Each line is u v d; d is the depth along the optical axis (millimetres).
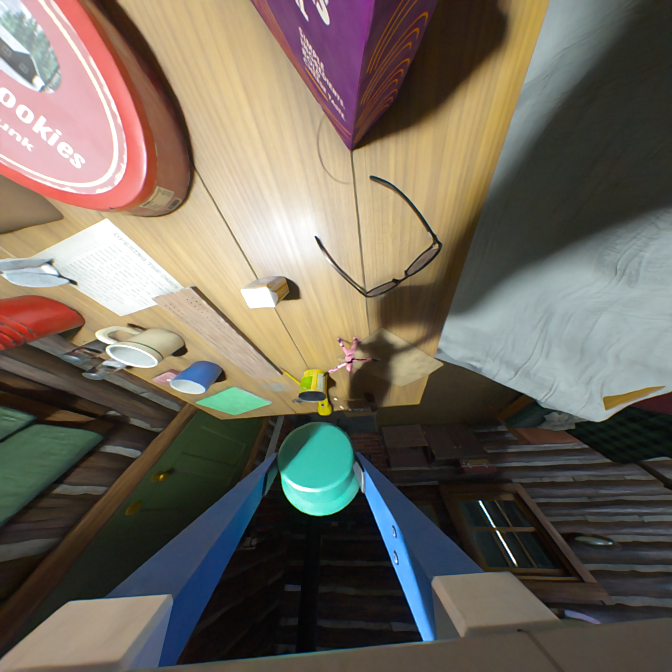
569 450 2429
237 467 1518
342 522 2185
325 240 267
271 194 227
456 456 2277
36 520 619
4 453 548
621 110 274
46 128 149
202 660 1011
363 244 272
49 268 286
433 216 247
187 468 1120
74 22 117
